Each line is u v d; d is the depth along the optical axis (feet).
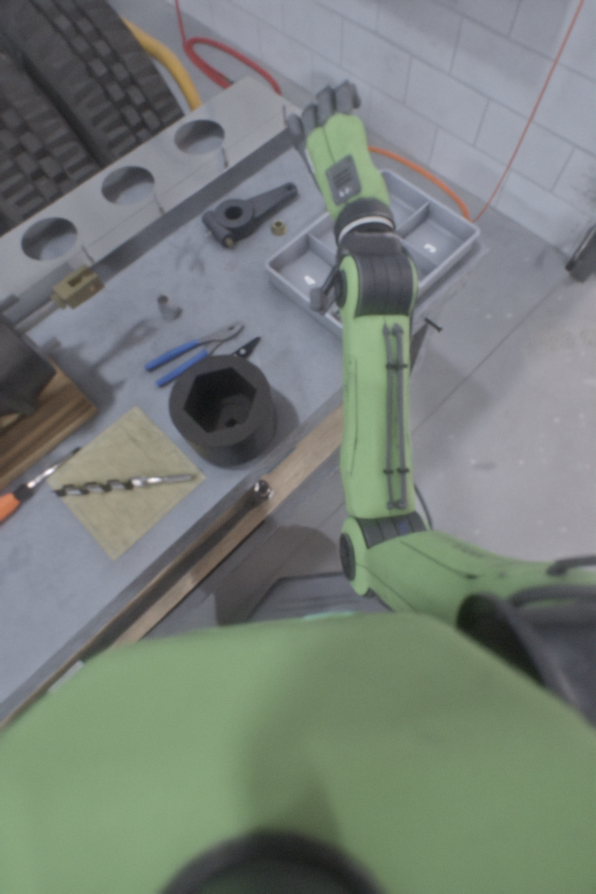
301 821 0.356
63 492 2.529
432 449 5.750
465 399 5.979
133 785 0.373
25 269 2.925
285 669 0.456
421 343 4.034
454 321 6.403
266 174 3.381
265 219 3.228
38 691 4.319
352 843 0.350
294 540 5.400
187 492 2.542
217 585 4.696
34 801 0.370
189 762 0.383
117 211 3.077
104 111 3.734
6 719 4.244
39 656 2.271
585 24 4.810
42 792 0.374
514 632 0.552
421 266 2.984
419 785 0.363
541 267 6.687
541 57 5.294
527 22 5.160
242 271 3.073
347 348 1.558
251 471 2.589
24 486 2.509
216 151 3.252
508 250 6.813
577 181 5.949
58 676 4.360
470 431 5.821
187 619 5.125
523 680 0.427
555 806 0.355
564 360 6.141
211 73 8.359
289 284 2.823
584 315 6.380
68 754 0.398
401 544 1.331
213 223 3.084
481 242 6.879
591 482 5.547
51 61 3.569
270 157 3.441
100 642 4.370
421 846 0.348
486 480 5.591
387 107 7.241
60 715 0.433
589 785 0.359
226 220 3.079
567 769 0.364
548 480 5.570
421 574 1.150
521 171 6.394
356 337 1.510
